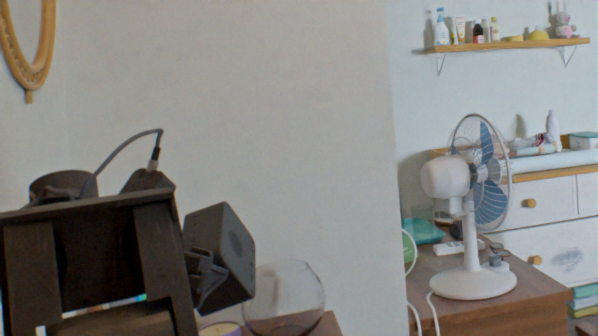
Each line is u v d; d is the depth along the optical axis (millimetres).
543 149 2610
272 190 1216
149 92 1147
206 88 1179
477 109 2959
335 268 1254
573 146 2986
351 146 1266
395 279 1293
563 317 1451
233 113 1194
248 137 1203
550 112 2854
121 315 315
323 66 1249
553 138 2701
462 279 1487
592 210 2500
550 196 2441
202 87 1177
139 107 1142
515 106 3022
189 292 331
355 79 1269
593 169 2483
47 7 1003
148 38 1147
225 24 1191
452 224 1965
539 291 1453
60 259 354
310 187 1239
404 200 2844
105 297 333
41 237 309
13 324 285
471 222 1516
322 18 1249
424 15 2880
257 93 1209
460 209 1499
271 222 1215
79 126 1109
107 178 1123
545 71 3074
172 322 333
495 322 1397
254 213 1205
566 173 2444
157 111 1151
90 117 1115
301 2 1236
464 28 2854
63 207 319
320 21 1248
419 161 2868
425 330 1345
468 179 1474
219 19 1187
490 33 2905
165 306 327
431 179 1451
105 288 334
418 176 2866
